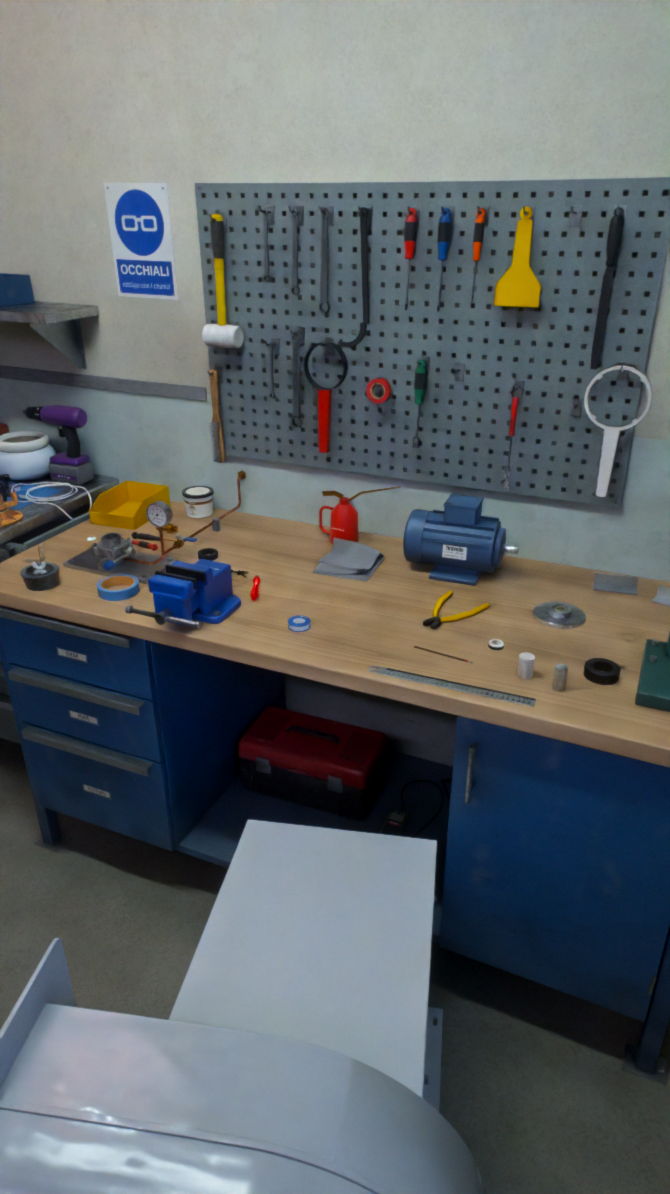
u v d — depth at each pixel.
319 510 2.182
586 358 1.799
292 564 2.048
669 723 1.427
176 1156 0.929
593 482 1.911
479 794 1.604
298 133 1.865
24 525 2.192
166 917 2.145
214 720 2.189
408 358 1.965
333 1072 1.028
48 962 1.099
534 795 1.549
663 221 1.632
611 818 1.499
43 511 2.256
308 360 2.076
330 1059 1.041
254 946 1.454
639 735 1.395
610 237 1.644
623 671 1.583
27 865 2.315
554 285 1.763
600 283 1.725
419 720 2.458
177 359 2.257
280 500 2.319
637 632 1.725
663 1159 1.623
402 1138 1.007
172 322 2.213
